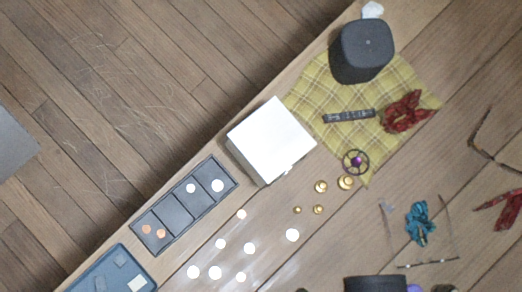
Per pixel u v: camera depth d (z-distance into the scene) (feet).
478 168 5.764
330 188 5.813
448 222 5.705
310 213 5.788
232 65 8.538
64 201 8.381
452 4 6.017
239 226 5.806
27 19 8.810
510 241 5.648
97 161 8.439
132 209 8.312
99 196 8.364
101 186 8.383
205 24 8.651
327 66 5.986
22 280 8.250
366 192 5.788
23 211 8.391
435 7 6.022
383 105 5.900
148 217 5.854
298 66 6.008
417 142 5.832
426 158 5.805
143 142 8.443
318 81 5.971
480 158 5.777
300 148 5.378
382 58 5.465
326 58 5.997
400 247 5.694
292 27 8.573
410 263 5.668
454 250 5.664
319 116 5.914
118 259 5.763
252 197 5.843
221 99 8.474
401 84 5.919
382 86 5.928
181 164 8.367
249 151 5.399
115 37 8.695
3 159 7.719
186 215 5.836
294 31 8.563
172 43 8.635
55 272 8.241
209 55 8.579
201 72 8.548
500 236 5.660
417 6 6.033
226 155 5.915
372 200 5.774
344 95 5.935
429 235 5.697
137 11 8.736
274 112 5.439
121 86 8.581
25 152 8.098
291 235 5.761
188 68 8.567
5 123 6.888
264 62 8.519
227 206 5.841
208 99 8.484
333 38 6.031
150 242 5.817
